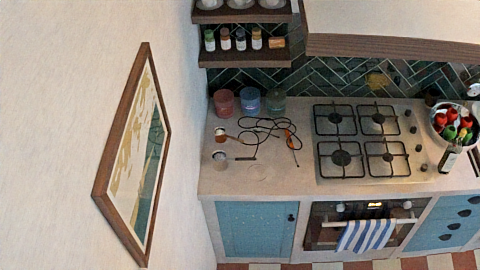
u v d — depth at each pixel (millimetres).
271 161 1808
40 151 484
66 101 560
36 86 471
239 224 2001
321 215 1828
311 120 1949
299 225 1957
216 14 1534
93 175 661
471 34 1095
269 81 2000
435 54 1166
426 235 2054
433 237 2079
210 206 1847
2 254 379
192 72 1620
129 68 849
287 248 2195
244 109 1971
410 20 1099
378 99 2027
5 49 394
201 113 1860
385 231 1814
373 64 1861
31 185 458
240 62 1709
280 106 1919
